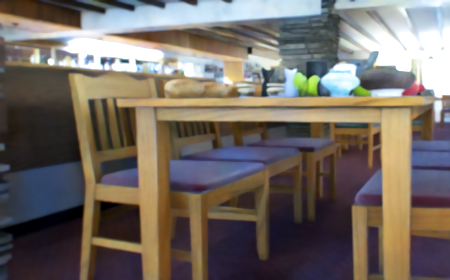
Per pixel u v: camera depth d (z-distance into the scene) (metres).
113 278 1.372
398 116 0.880
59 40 7.312
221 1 4.777
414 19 6.590
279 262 1.495
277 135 4.461
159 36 6.851
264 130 2.442
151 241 1.083
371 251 1.593
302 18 4.662
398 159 0.884
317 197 2.456
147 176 1.077
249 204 2.325
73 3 4.820
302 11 4.492
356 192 2.598
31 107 1.828
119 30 5.365
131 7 5.080
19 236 1.796
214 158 1.653
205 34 7.441
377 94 1.143
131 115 1.485
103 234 1.825
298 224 1.946
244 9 4.695
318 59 4.645
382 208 0.981
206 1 4.835
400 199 0.887
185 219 2.044
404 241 0.889
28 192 1.814
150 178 1.075
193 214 1.121
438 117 10.252
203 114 1.026
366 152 4.527
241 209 1.606
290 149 1.888
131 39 6.234
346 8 4.750
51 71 1.920
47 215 1.922
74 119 2.038
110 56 8.700
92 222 1.283
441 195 0.973
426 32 7.904
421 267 1.439
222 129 3.374
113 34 5.909
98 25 5.309
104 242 1.271
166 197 1.108
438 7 5.361
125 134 1.440
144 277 1.096
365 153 4.446
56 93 1.945
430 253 1.567
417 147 1.886
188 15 4.914
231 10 4.744
